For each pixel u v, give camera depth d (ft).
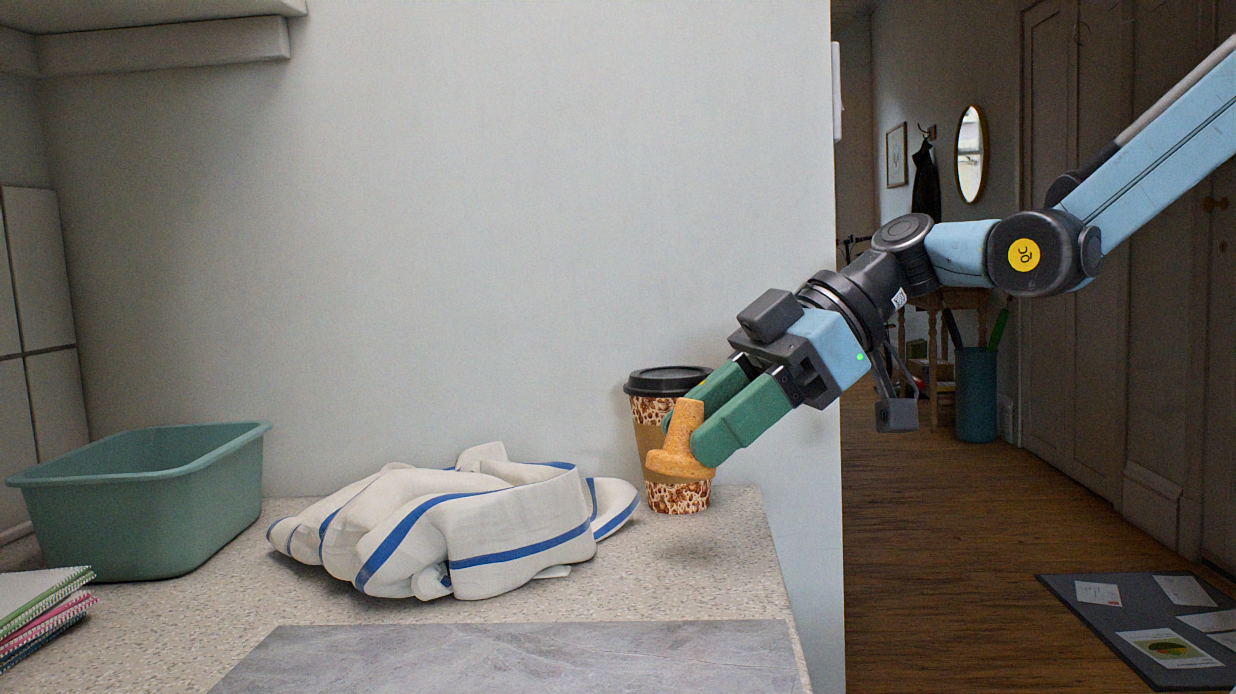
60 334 2.694
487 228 2.616
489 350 2.665
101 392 2.800
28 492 2.030
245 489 2.421
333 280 2.681
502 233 2.614
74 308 2.771
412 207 2.628
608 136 2.548
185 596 1.985
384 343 2.692
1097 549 9.619
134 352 2.772
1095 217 1.787
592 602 1.829
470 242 2.626
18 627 1.713
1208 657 7.125
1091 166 1.882
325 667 1.593
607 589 1.893
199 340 2.747
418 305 2.667
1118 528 10.221
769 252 2.549
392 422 2.724
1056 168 12.325
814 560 2.658
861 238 22.740
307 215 2.661
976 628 7.922
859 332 1.979
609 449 2.671
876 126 23.886
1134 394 10.321
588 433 2.671
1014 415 14.176
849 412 17.488
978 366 14.302
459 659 1.596
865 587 8.957
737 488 2.589
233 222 2.686
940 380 16.558
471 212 2.614
